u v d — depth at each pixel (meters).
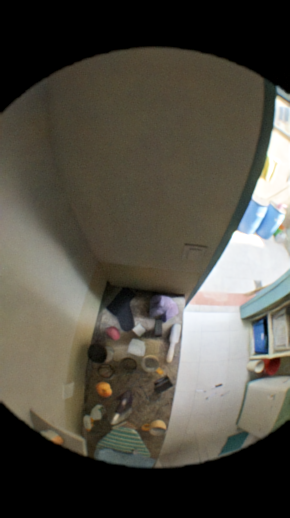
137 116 0.183
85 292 0.574
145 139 0.231
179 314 0.770
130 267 0.691
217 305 1.664
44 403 0.141
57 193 0.320
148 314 0.771
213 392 0.965
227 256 2.141
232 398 0.848
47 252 0.326
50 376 0.248
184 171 0.289
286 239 2.270
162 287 0.839
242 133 0.169
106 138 0.228
